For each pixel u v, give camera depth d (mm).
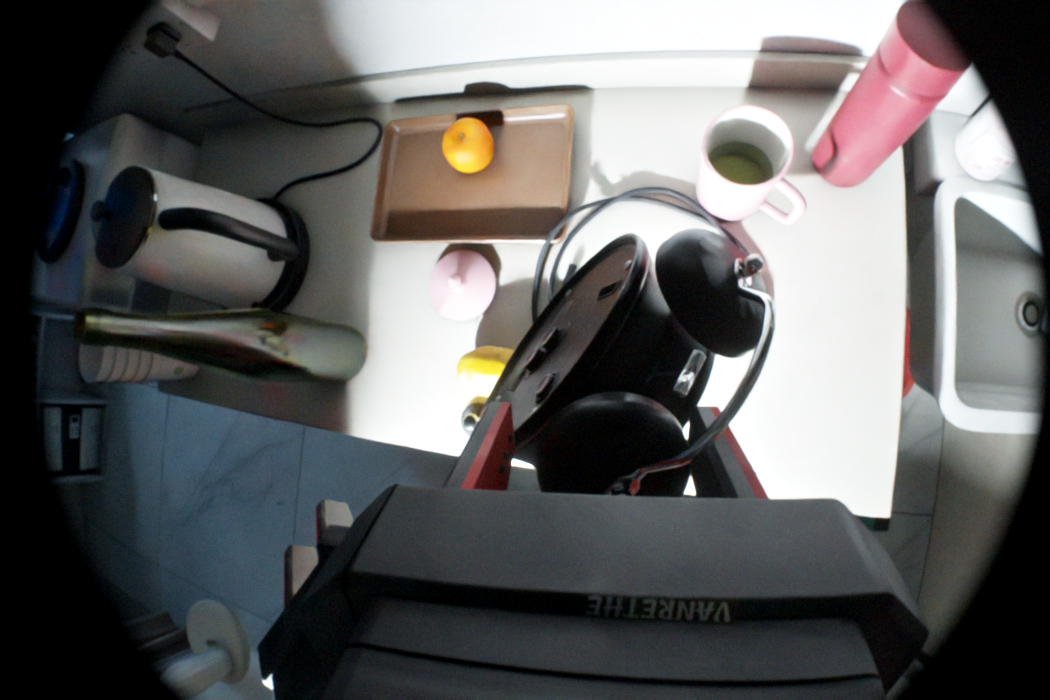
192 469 1714
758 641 59
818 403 438
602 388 154
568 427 134
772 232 466
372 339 574
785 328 453
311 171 630
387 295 575
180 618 1676
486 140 519
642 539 75
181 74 562
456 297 533
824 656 55
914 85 275
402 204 579
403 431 549
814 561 67
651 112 512
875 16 355
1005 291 522
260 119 672
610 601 65
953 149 447
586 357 147
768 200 470
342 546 86
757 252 468
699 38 438
